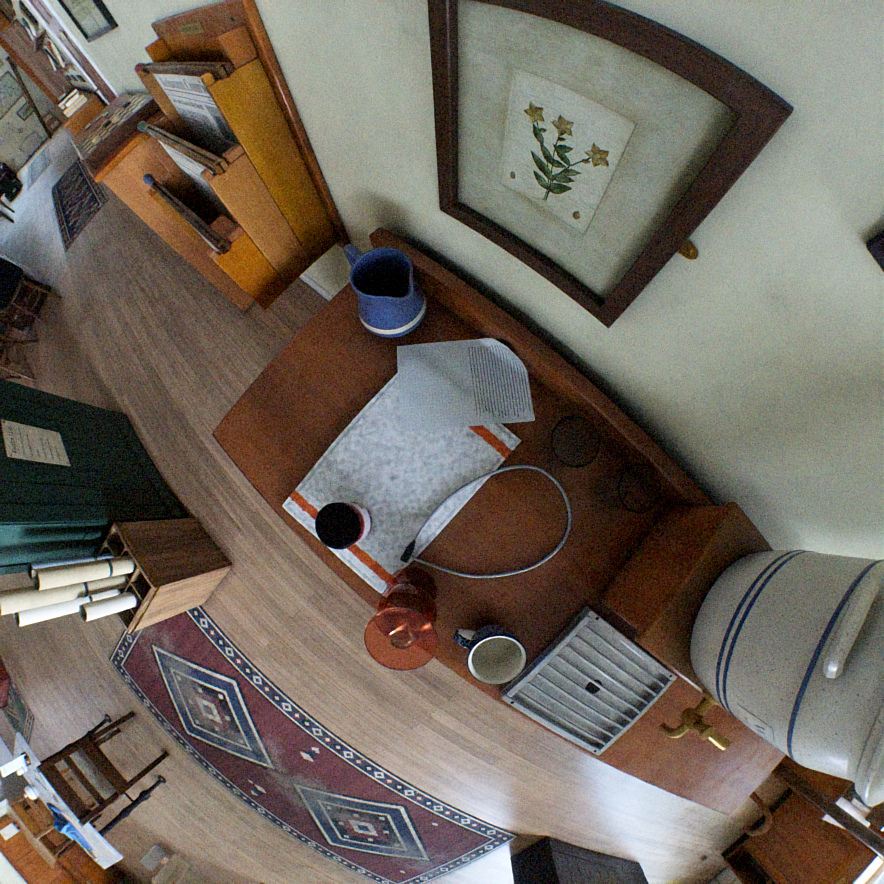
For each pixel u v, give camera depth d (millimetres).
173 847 965
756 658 206
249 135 362
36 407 817
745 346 247
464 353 574
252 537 1389
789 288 169
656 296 295
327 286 1375
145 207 730
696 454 448
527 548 528
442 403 558
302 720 1248
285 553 1379
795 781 418
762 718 172
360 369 573
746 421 313
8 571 493
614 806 1127
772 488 343
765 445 309
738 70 76
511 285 478
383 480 542
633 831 1072
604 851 1049
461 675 497
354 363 574
